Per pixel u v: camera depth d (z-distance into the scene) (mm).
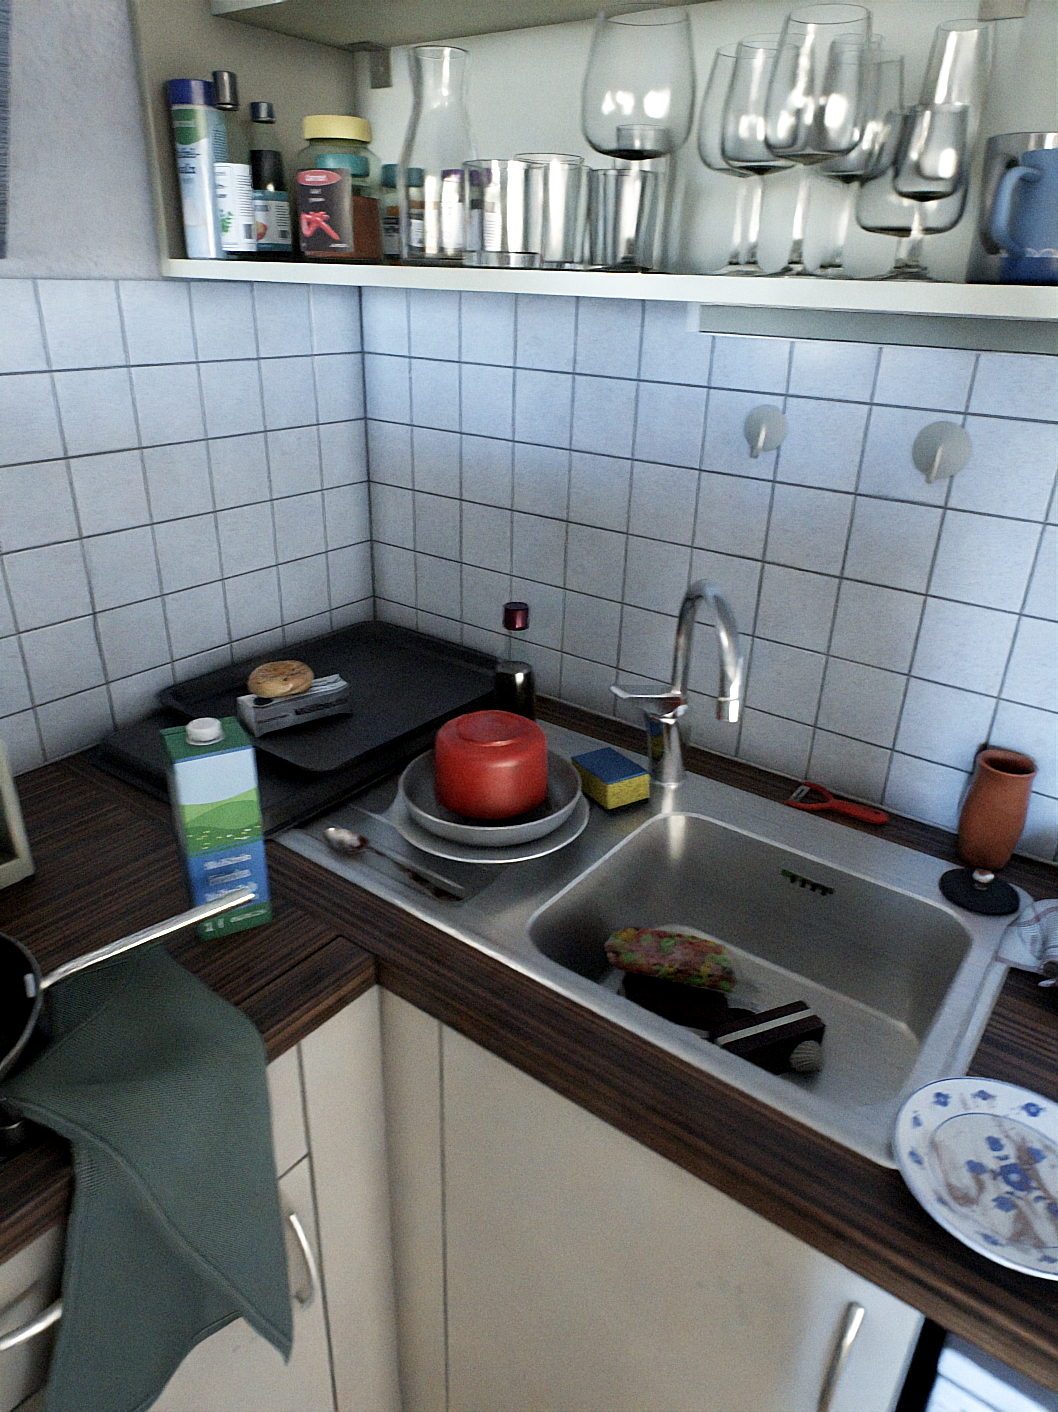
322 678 1318
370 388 1477
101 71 1059
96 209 1095
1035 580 994
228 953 901
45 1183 672
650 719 1158
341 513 1520
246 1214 792
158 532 1266
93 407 1148
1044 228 734
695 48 1026
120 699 1289
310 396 1406
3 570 1117
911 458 1029
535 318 1256
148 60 1077
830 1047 1028
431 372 1393
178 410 1240
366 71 1290
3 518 1099
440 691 1396
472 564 1469
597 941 1091
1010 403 955
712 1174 722
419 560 1536
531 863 1048
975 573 1028
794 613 1171
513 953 908
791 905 1109
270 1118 800
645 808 1163
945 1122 734
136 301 1155
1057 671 1010
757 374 1101
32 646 1169
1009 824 1031
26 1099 707
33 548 1138
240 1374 949
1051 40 843
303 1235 931
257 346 1311
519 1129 891
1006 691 1049
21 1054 775
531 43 1136
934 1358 1440
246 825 889
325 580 1532
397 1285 1155
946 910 995
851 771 1194
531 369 1288
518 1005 848
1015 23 855
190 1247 765
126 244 1134
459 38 1191
